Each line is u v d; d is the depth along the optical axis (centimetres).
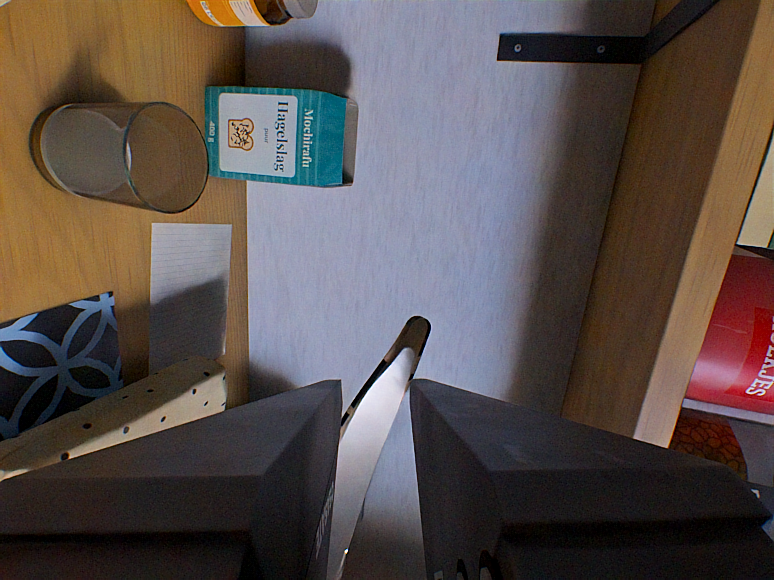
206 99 43.1
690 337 25.2
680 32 30.1
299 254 53.9
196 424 6.1
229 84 46.7
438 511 7.0
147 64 35.9
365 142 47.8
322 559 8.1
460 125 44.5
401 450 57.2
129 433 33.3
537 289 46.6
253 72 49.4
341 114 39.9
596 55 39.0
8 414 29.0
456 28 42.2
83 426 30.3
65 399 33.1
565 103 41.2
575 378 44.7
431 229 48.2
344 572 66.2
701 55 26.1
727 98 22.2
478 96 43.3
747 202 22.7
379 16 44.0
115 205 35.0
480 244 47.1
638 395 27.8
